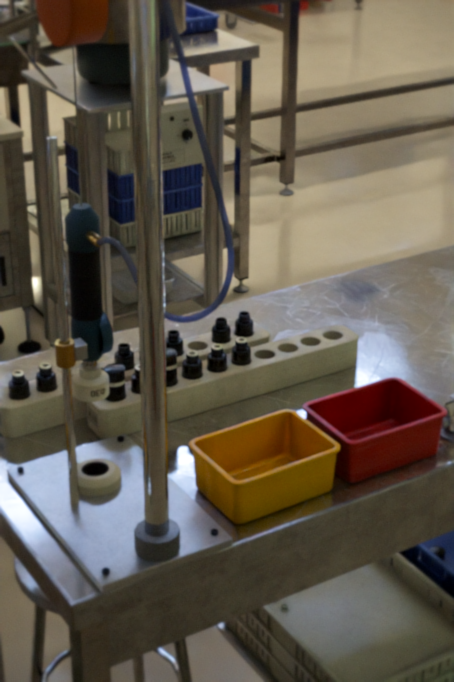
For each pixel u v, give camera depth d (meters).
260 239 4.483
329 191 4.925
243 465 1.683
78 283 1.487
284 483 1.581
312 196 4.875
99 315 1.516
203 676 2.474
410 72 6.513
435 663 2.045
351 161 5.248
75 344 1.494
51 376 1.770
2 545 2.853
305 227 4.587
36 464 1.675
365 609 2.221
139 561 1.488
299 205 4.787
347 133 5.588
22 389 1.749
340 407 1.741
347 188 4.957
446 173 5.120
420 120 5.767
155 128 1.257
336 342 1.916
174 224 3.957
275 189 4.942
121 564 1.482
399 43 7.064
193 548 1.511
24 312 3.939
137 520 1.562
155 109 1.248
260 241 4.466
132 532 1.539
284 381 1.883
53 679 2.464
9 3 3.667
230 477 1.545
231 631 2.309
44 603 1.948
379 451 1.654
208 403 1.822
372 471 1.665
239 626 2.280
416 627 2.178
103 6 1.323
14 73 3.629
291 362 1.875
